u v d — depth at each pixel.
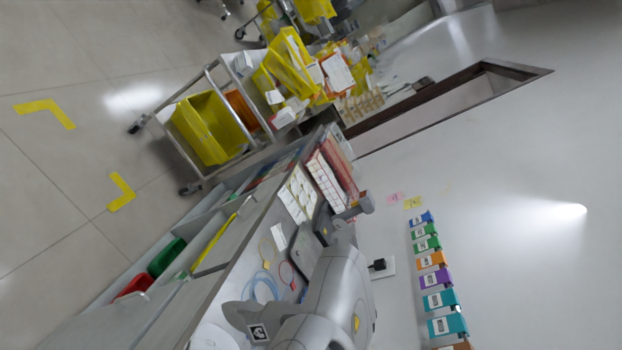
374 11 11.600
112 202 1.304
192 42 2.388
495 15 3.767
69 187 1.181
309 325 0.170
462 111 1.608
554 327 0.525
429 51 4.243
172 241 1.288
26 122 1.143
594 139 0.874
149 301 0.678
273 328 0.215
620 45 1.279
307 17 2.956
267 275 0.671
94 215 1.219
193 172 1.808
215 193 1.774
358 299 0.206
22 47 1.242
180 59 2.157
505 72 1.865
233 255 0.648
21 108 1.146
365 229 1.140
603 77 1.136
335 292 0.197
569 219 0.693
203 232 1.109
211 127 1.657
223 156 1.481
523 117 1.208
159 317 0.581
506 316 0.585
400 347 0.651
